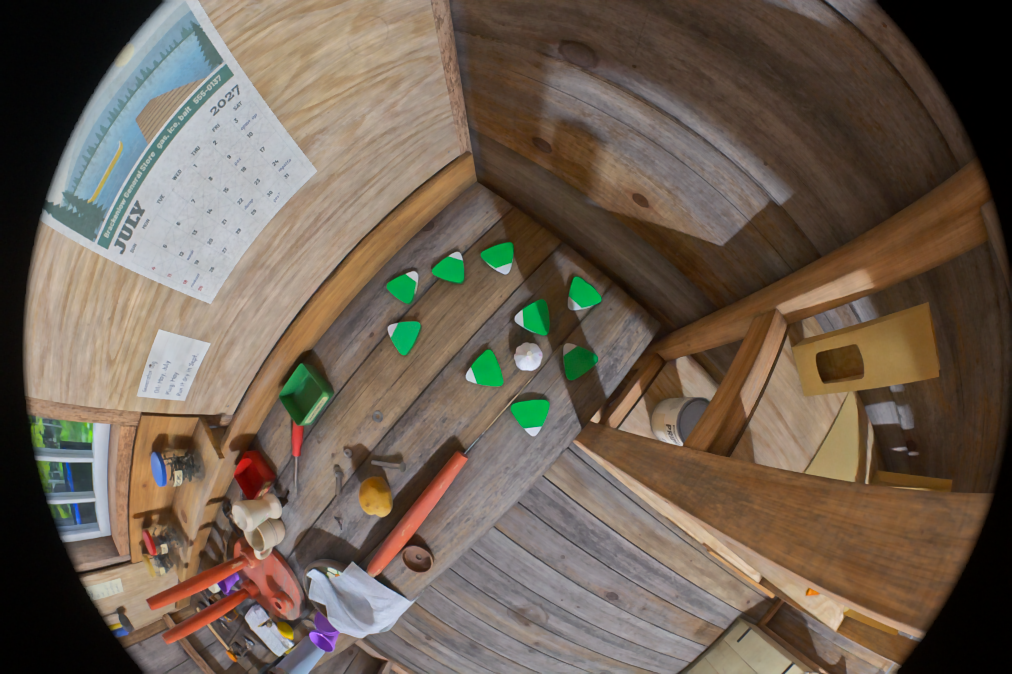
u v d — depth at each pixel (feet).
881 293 0.536
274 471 1.802
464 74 1.290
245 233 0.944
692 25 0.434
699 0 0.328
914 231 0.231
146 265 0.490
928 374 0.259
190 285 0.782
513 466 1.881
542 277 2.119
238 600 1.132
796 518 0.346
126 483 0.527
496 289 2.095
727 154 0.787
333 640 1.332
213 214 0.718
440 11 0.784
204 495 1.070
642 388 2.116
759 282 1.146
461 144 1.838
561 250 2.162
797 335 0.919
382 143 1.285
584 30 0.687
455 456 1.804
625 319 2.073
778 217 0.822
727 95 0.587
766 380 0.901
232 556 1.571
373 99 1.005
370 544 1.739
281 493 1.769
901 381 0.380
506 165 1.938
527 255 2.148
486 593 4.147
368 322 2.040
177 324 0.791
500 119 1.509
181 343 0.857
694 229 1.251
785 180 0.666
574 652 3.844
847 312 0.766
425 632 3.897
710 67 0.539
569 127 1.260
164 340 0.736
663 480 0.912
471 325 2.046
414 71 1.024
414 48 0.893
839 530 0.230
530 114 1.335
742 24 0.314
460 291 2.089
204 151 0.495
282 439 1.857
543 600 4.131
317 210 1.265
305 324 1.752
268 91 0.556
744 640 3.020
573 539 4.377
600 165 1.359
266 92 0.552
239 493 1.731
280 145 0.804
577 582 4.208
